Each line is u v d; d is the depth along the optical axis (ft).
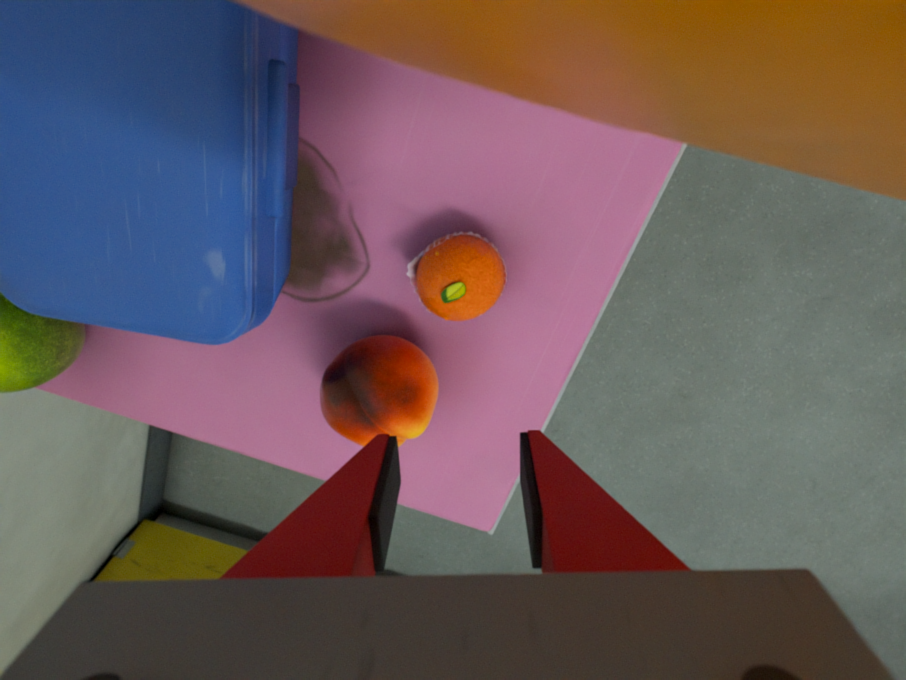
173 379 1.249
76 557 3.528
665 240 3.463
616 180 1.004
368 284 1.121
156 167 0.808
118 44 0.744
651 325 3.699
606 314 3.691
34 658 0.190
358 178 1.036
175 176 0.812
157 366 1.238
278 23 0.804
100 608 0.210
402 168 1.023
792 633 0.187
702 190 3.325
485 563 4.677
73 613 0.208
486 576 0.217
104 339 1.219
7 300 1.008
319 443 1.292
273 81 0.811
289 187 0.934
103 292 0.898
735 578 0.210
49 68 0.763
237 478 4.496
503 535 4.537
